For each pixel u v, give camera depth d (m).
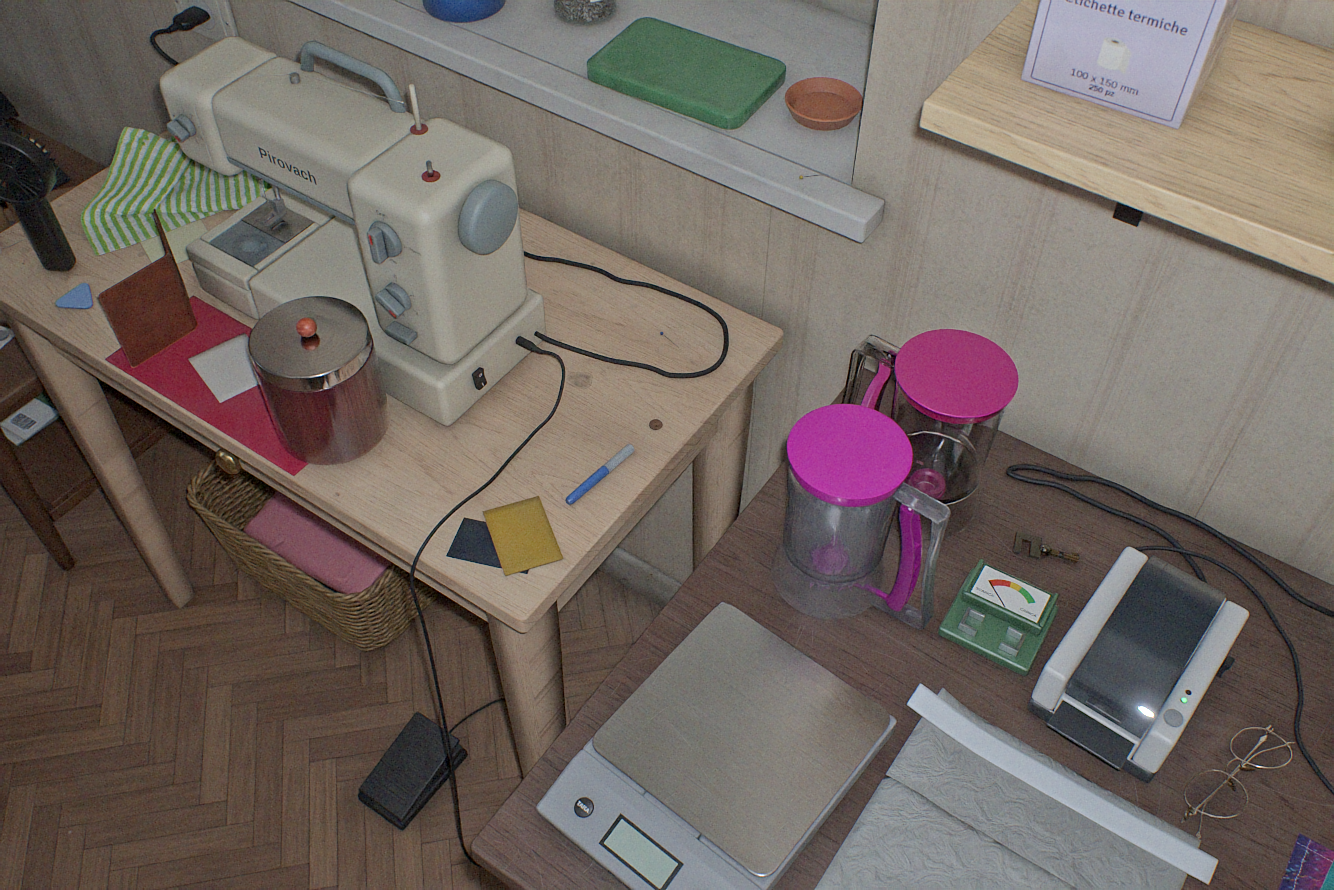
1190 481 1.267
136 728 1.923
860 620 1.193
